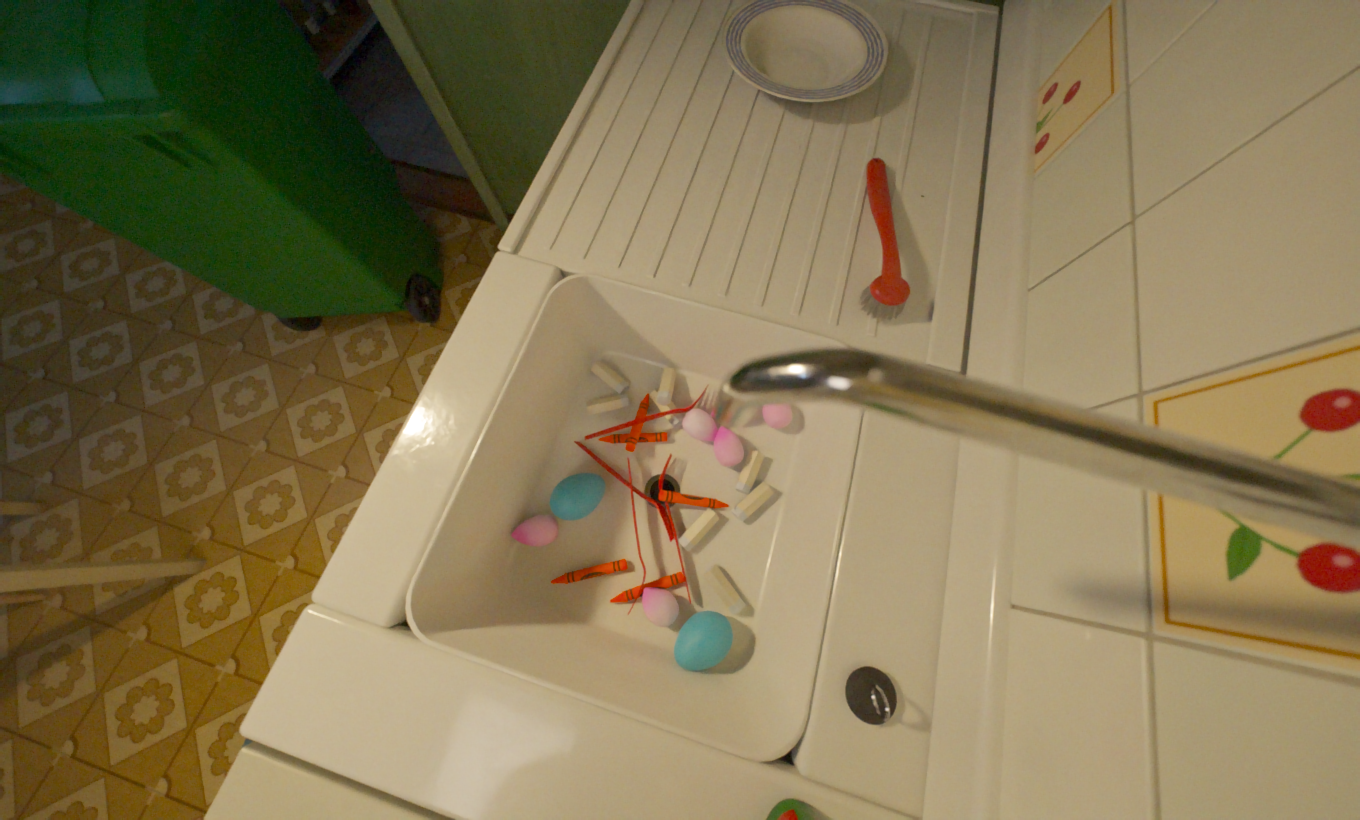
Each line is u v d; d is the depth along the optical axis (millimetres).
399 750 311
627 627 486
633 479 539
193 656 1079
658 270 455
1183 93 278
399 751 311
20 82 625
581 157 504
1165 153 278
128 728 1029
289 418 1281
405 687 323
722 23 584
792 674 358
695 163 500
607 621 487
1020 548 298
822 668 331
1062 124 394
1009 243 399
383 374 1330
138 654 1079
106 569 946
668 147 508
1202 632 188
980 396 85
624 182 493
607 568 492
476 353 413
